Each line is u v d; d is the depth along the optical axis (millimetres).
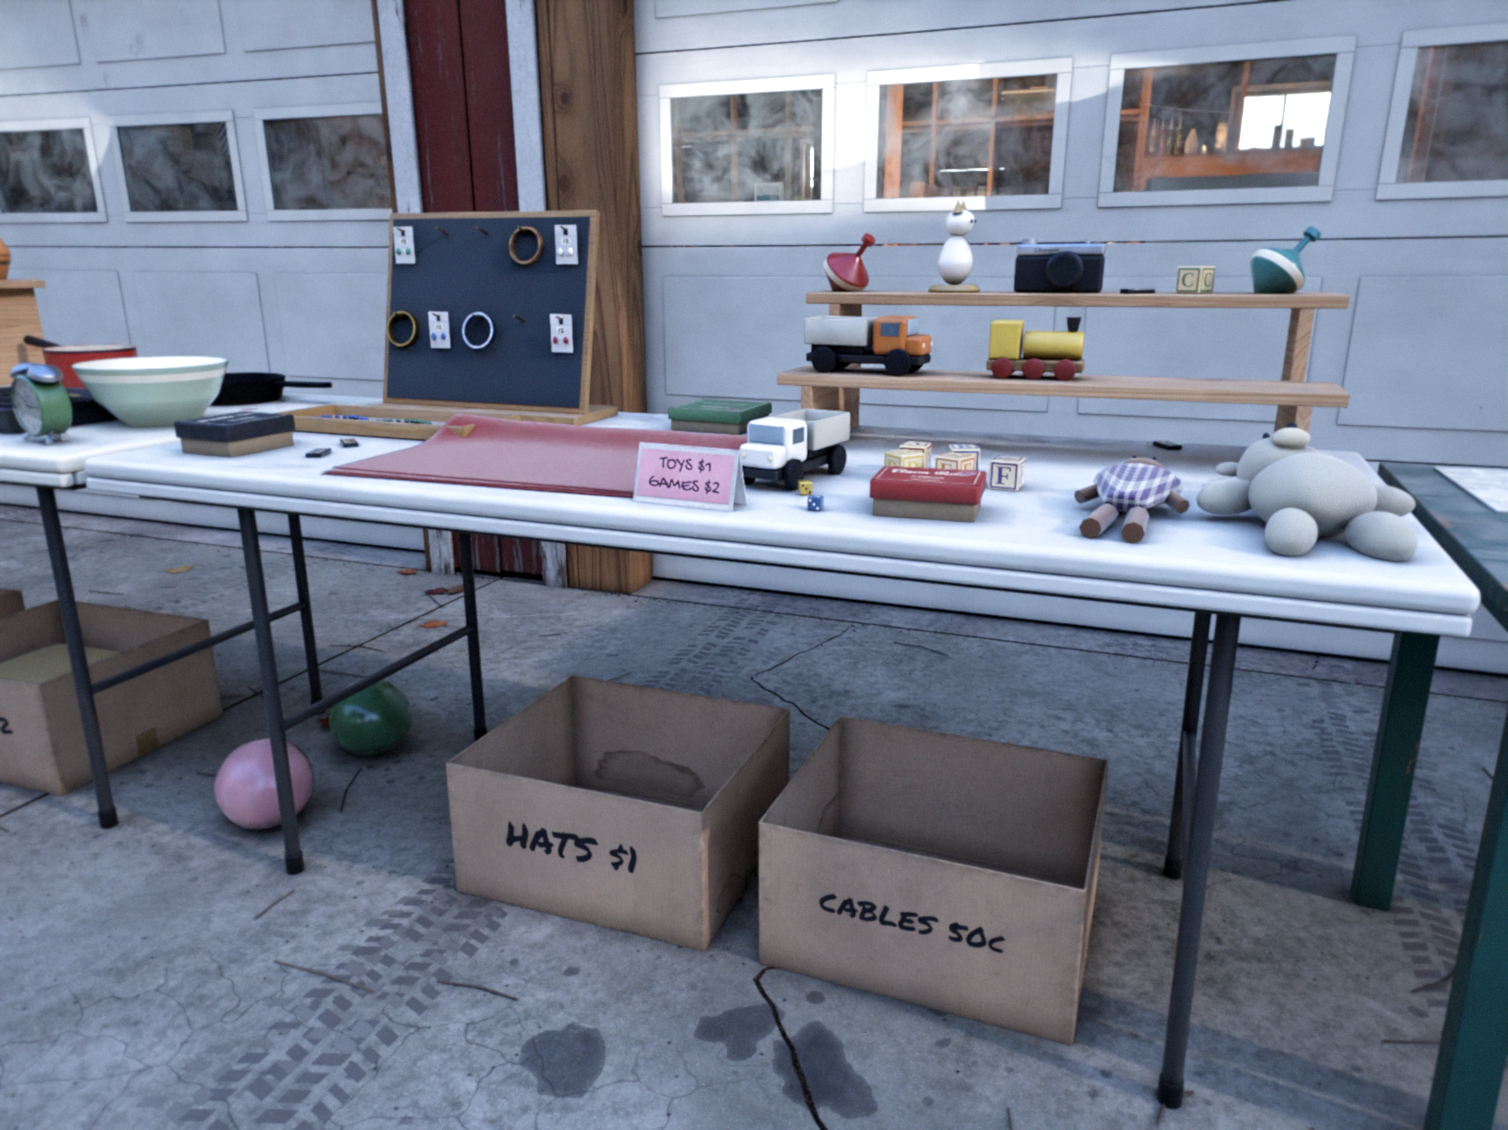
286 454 1652
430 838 1947
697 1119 1315
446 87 3123
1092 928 1683
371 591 3387
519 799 1681
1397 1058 1419
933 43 2767
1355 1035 1459
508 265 1980
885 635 2979
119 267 3981
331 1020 1488
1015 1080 1376
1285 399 1412
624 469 1503
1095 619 3004
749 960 1607
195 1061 1417
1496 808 1144
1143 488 1211
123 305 4021
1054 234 2780
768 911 1567
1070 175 2731
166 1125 1316
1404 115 2446
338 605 3252
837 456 1476
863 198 2933
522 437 1726
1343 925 1695
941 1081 1374
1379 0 2414
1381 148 2482
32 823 2013
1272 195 2578
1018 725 2407
